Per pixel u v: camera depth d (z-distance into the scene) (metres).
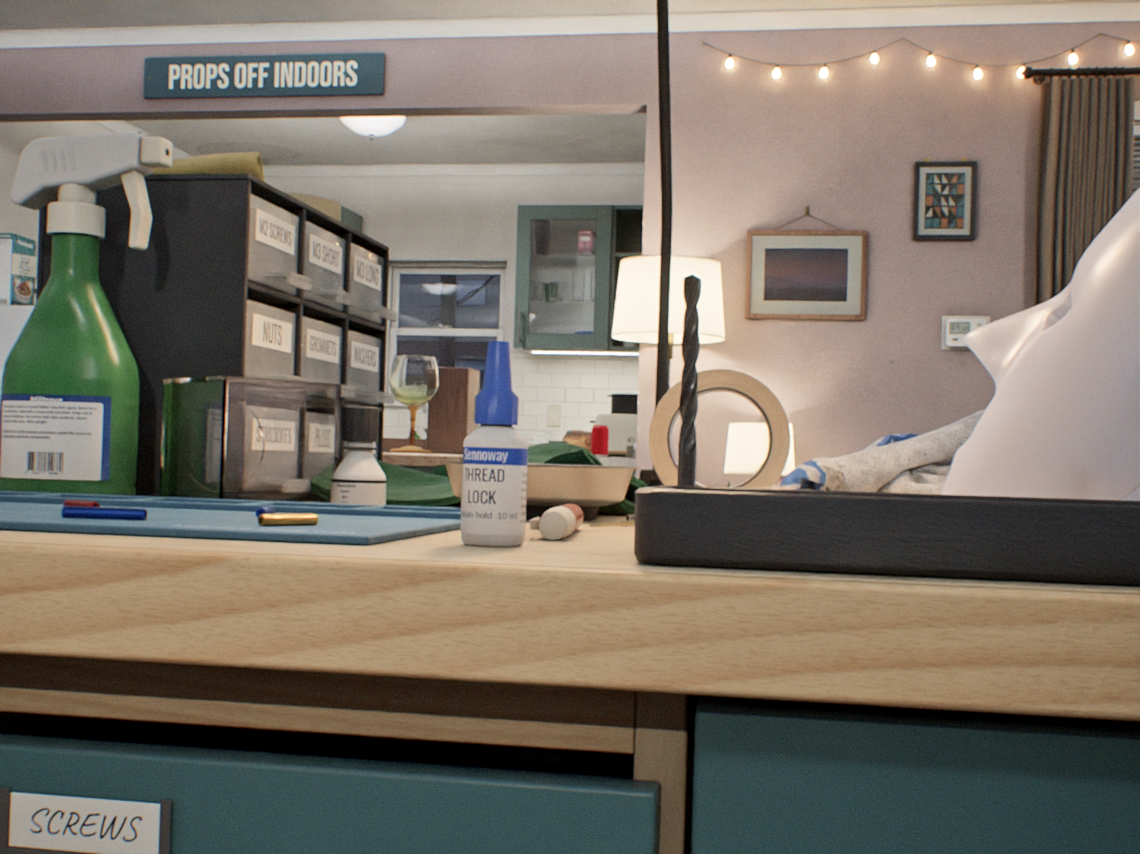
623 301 4.416
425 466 2.721
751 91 4.663
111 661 0.499
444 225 7.224
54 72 5.113
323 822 0.466
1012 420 0.635
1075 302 0.620
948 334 4.513
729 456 4.455
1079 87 4.396
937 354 4.543
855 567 0.446
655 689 0.431
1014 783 0.427
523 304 6.803
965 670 0.414
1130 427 0.581
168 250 0.873
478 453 0.531
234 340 0.864
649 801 0.447
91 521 0.555
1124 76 4.375
